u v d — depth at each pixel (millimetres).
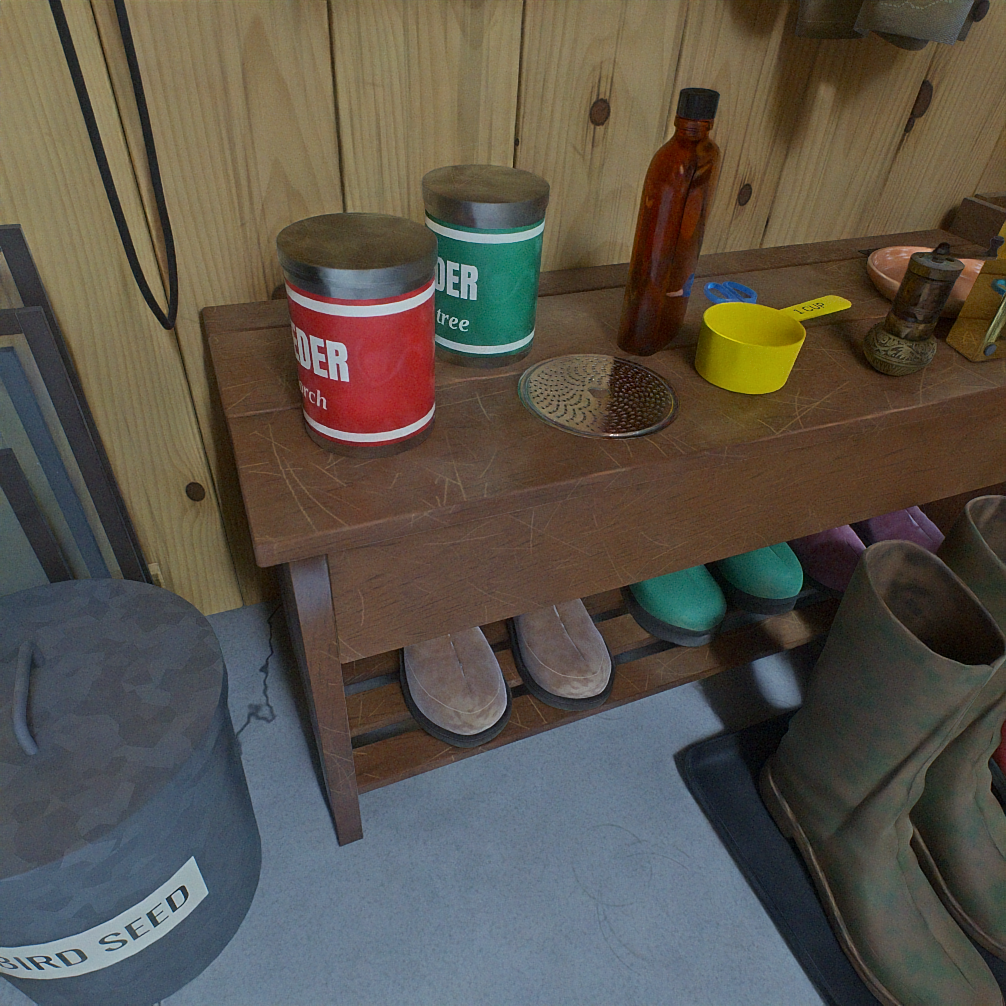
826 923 732
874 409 627
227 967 675
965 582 669
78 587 623
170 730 524
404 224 501
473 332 618
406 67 677
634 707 921
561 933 714
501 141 752
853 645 632
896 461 730
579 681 785
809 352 704
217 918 647
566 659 796
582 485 532
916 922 681
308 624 542
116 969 578
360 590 547
